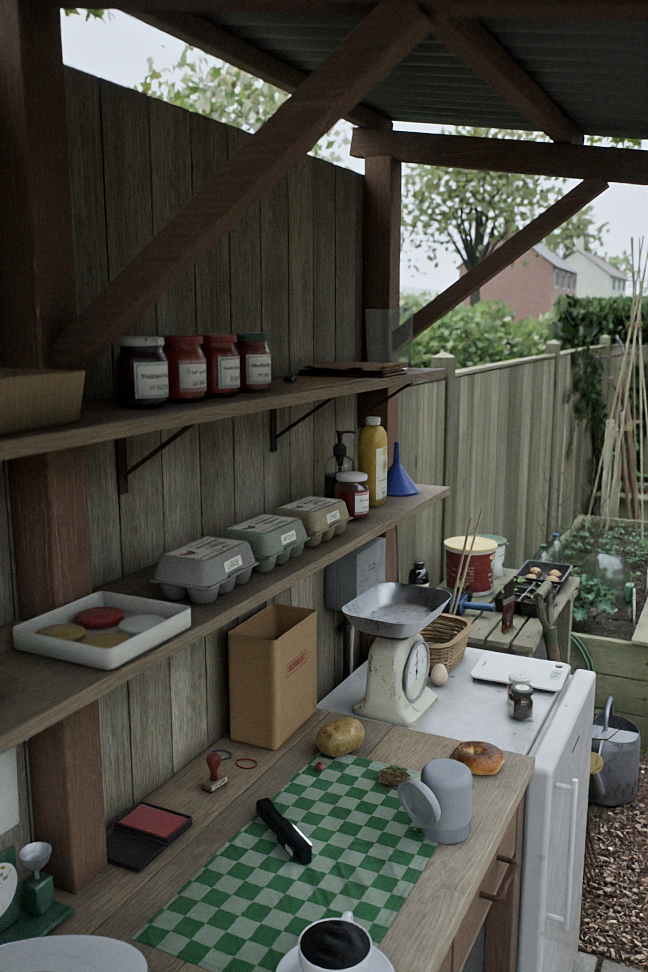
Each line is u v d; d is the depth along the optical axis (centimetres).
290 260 184.2
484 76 141.5
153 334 144.0
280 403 138.5
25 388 92.3
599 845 283.2
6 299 112.4
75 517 119.9
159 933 118.6
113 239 133.1
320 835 141.0
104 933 118.8
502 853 155.1
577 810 205.4
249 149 95.0
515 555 447.8
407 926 120.2
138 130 136.2
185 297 151.4
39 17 106.4
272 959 113.9
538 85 161.7
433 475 316.6
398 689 185.5
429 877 130.7
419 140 207.6
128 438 140.5
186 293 151.5
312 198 190.7
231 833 141.9
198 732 167.3
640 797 311.0
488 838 140.5
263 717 168.7
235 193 96.7
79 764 125.1
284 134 92.8
